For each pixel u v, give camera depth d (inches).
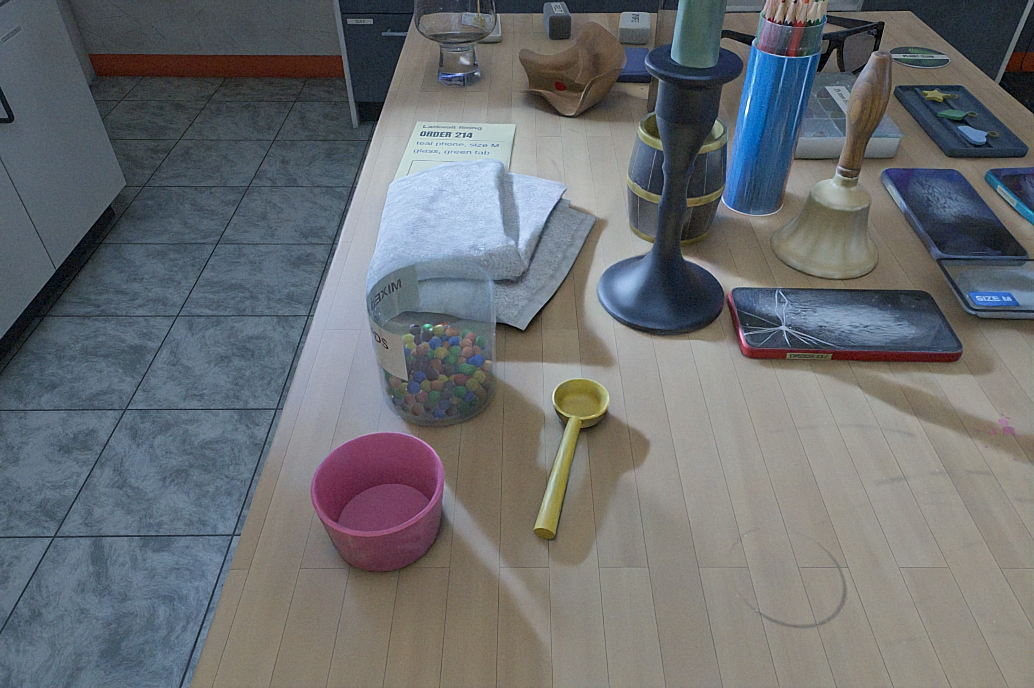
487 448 18.15
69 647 50.82
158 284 81.45
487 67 36.37
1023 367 20.34
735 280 23.31
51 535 57.46
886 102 20.92
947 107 32.43
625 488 17.24
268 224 90.59
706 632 14.63
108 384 69.80
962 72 35.73
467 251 21.23
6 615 52.59
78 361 72.17
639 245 24.78
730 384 19.83
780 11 22.19
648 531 16.37
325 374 20.11
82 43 120.75
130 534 57.49
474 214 23.65
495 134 30.79
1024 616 14.92
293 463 17.80
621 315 21.63
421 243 21.78
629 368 20.29
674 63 17.84
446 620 14.81
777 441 18.33
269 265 84.17
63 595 53.69
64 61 77.69
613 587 15.35
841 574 15.59
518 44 38.70
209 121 111.90
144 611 52.73
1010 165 28.84
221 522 58.28
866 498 17.05
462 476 17.50
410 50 38.04
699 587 15.35
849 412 19.07
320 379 19.96
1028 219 25.78
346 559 15.58
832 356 20.40
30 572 55.09
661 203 20.58
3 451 63.74
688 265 23.38
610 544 16.12
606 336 21.29
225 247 86.85
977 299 21.53
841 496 17.09
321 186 97.51
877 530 16.41
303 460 17.87
